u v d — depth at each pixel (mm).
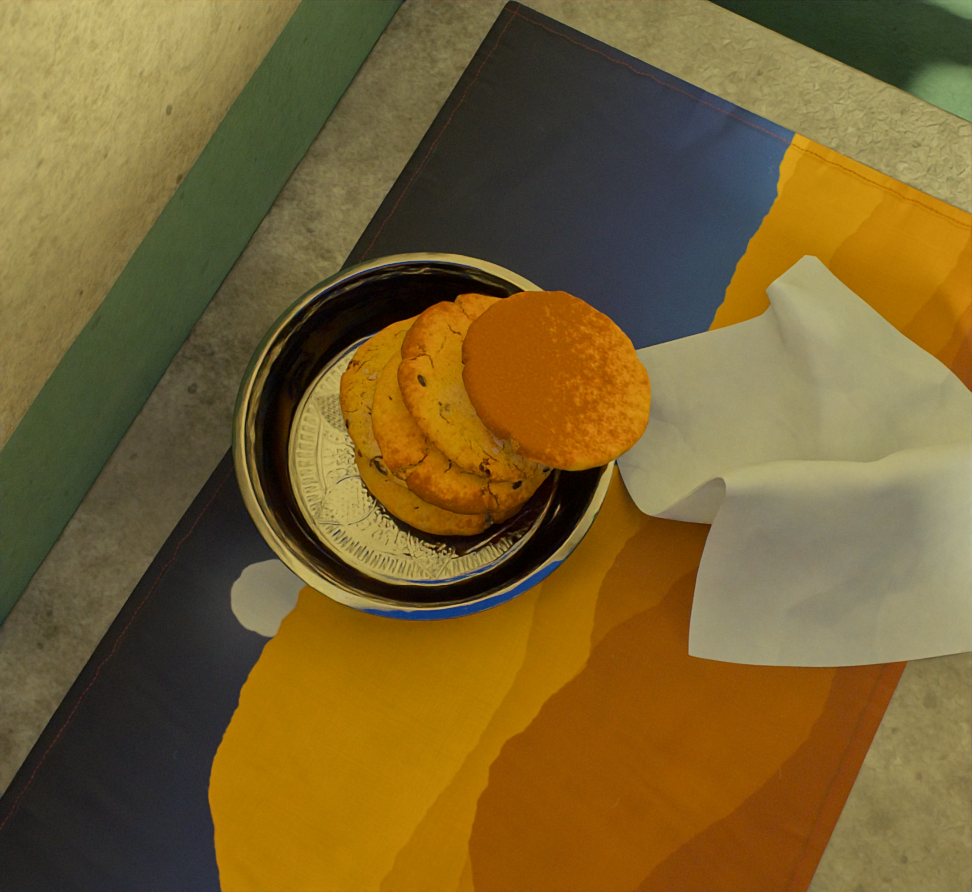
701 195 829
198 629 756
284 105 778
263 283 815
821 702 743
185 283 769
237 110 725
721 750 736
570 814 727
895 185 830
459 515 750
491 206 827
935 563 752
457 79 853
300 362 788
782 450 780
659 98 847
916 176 832
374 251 820
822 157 835
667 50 858
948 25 950
